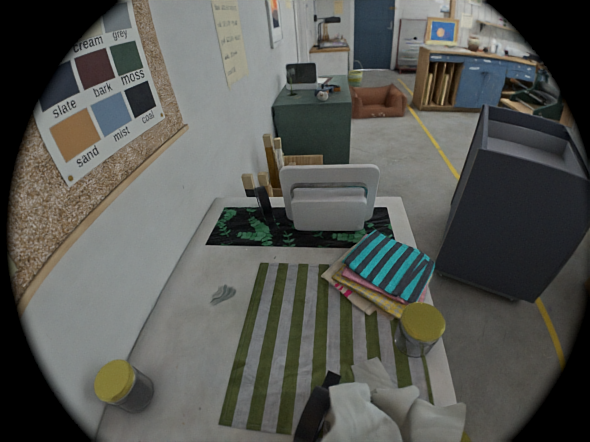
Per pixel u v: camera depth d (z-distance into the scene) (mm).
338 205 600
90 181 377
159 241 578
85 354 370
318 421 305
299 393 404
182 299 559
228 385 420
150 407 395
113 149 419
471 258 1376
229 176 975
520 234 1140
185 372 440
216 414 387
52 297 320
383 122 3614
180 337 492
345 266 577
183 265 634
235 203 816
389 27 5797
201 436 363
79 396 343
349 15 5723
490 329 1318
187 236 696
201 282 591
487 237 1249
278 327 494
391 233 661
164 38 543
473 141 1634
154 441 355
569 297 1373
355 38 6069
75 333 356
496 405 1036
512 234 1163
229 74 930
